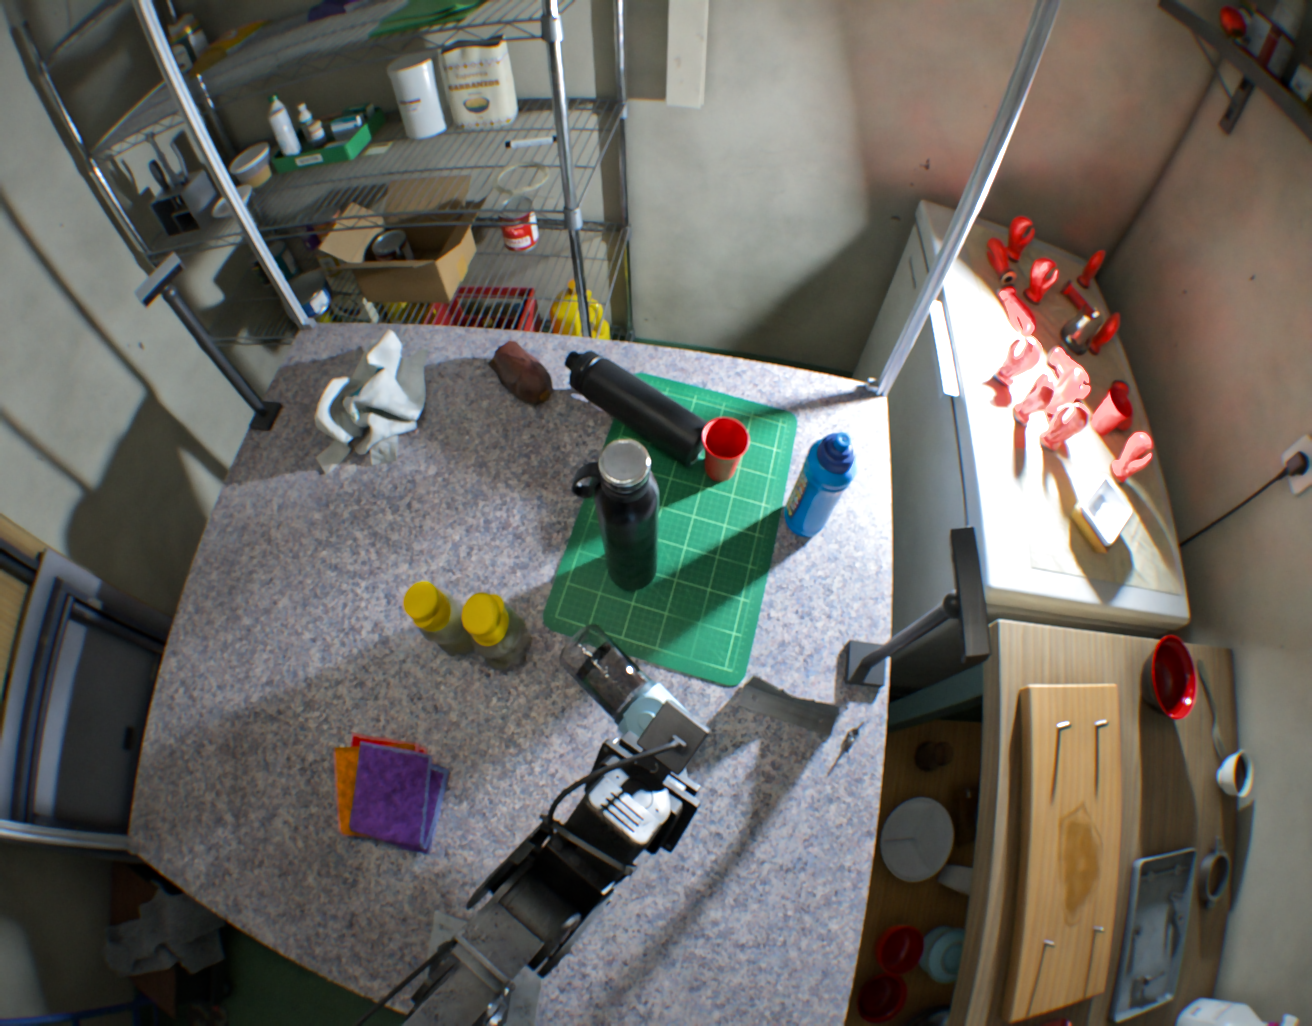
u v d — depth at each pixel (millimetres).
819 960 601
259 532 838
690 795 471
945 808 1192
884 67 917
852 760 710
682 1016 574
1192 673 603
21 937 515
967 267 1047
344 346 999
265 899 602
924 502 1065
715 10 884
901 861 1139
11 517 730
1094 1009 460
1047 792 583
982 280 1031
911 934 1044
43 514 845
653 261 1585
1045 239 1167
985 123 953
